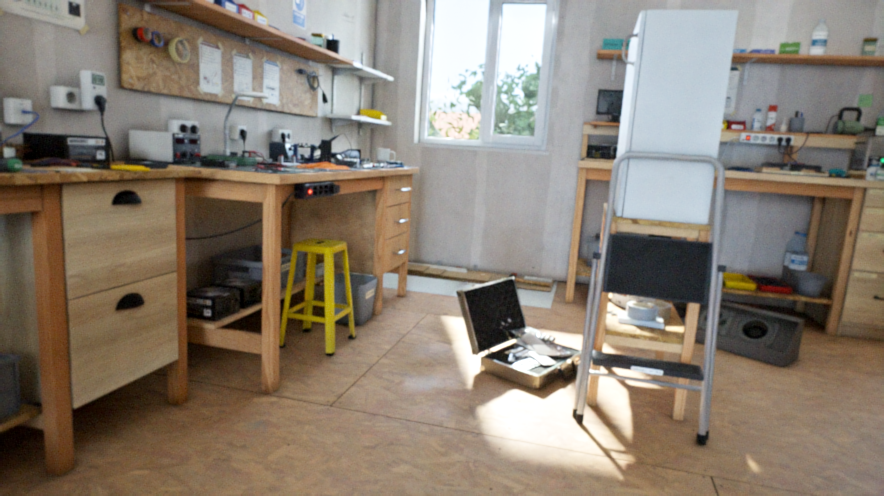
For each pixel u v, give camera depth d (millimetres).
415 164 4359
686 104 1911
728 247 3901
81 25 1871
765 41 3658
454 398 2125
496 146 4309
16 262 1480
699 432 1898
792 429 2054
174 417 1846
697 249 1911
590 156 3585
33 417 1496
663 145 1948
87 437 1694
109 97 2011
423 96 4389
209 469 1573
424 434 1843
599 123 3731
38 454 1590
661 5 3775
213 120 2571
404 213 3344
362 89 4117
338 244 2516
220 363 2305
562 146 4070
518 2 4111
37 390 1531
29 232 1454
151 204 1700
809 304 3712
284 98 3094
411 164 4367
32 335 1505
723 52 1860
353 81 3985
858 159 3386
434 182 4344
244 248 2757
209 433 1762
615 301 2461
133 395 1979
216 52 2508
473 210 4302
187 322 2106
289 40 2711
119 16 2002
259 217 3016
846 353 2973
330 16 3552
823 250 3587
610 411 2102
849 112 3604
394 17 4226
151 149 2053
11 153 1559
